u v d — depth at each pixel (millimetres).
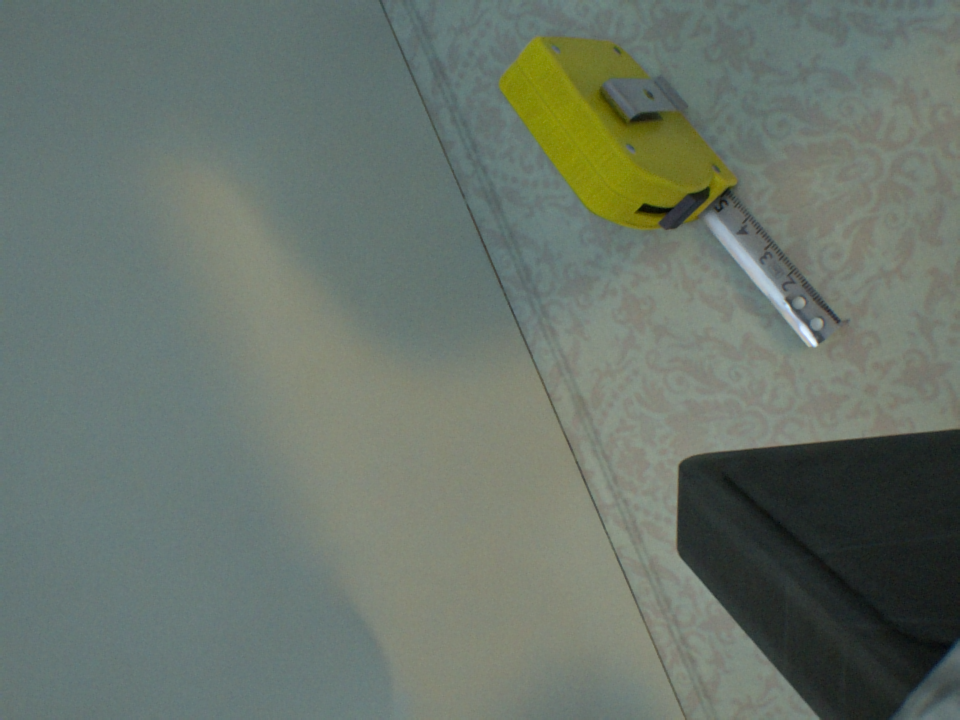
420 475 320
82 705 221
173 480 254
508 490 351
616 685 364
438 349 345
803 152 321
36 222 247
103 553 235
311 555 279
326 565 282
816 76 314
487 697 314
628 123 300
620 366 368
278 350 292
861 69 307
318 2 351
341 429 301
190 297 274
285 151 318
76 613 226
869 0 302
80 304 249
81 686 223
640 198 296
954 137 300
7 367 231
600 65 316
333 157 333
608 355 369
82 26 274
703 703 385
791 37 314
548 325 378
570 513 373
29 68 258
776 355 340
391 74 370
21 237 243
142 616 238
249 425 277
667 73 335
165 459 254
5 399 228
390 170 353
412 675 294
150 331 262
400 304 337
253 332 287
